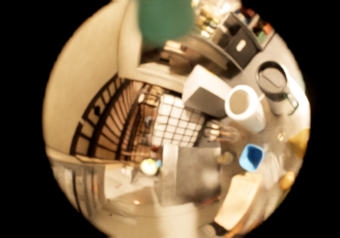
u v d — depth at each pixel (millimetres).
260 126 108
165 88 2161
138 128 8393
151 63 1736
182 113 1484
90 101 806
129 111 4605
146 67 1576
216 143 1328
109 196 233
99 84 929
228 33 543
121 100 2992
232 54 678
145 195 503
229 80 1236
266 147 117
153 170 554
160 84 1880
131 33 668
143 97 8137
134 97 4939
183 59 3978
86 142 1002
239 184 112
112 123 2568
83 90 545
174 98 1362
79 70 292
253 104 74
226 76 1320
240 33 305
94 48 325
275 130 95
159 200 369
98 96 1021
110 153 2497
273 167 62
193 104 1138
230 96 123
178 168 517
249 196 61
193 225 125
